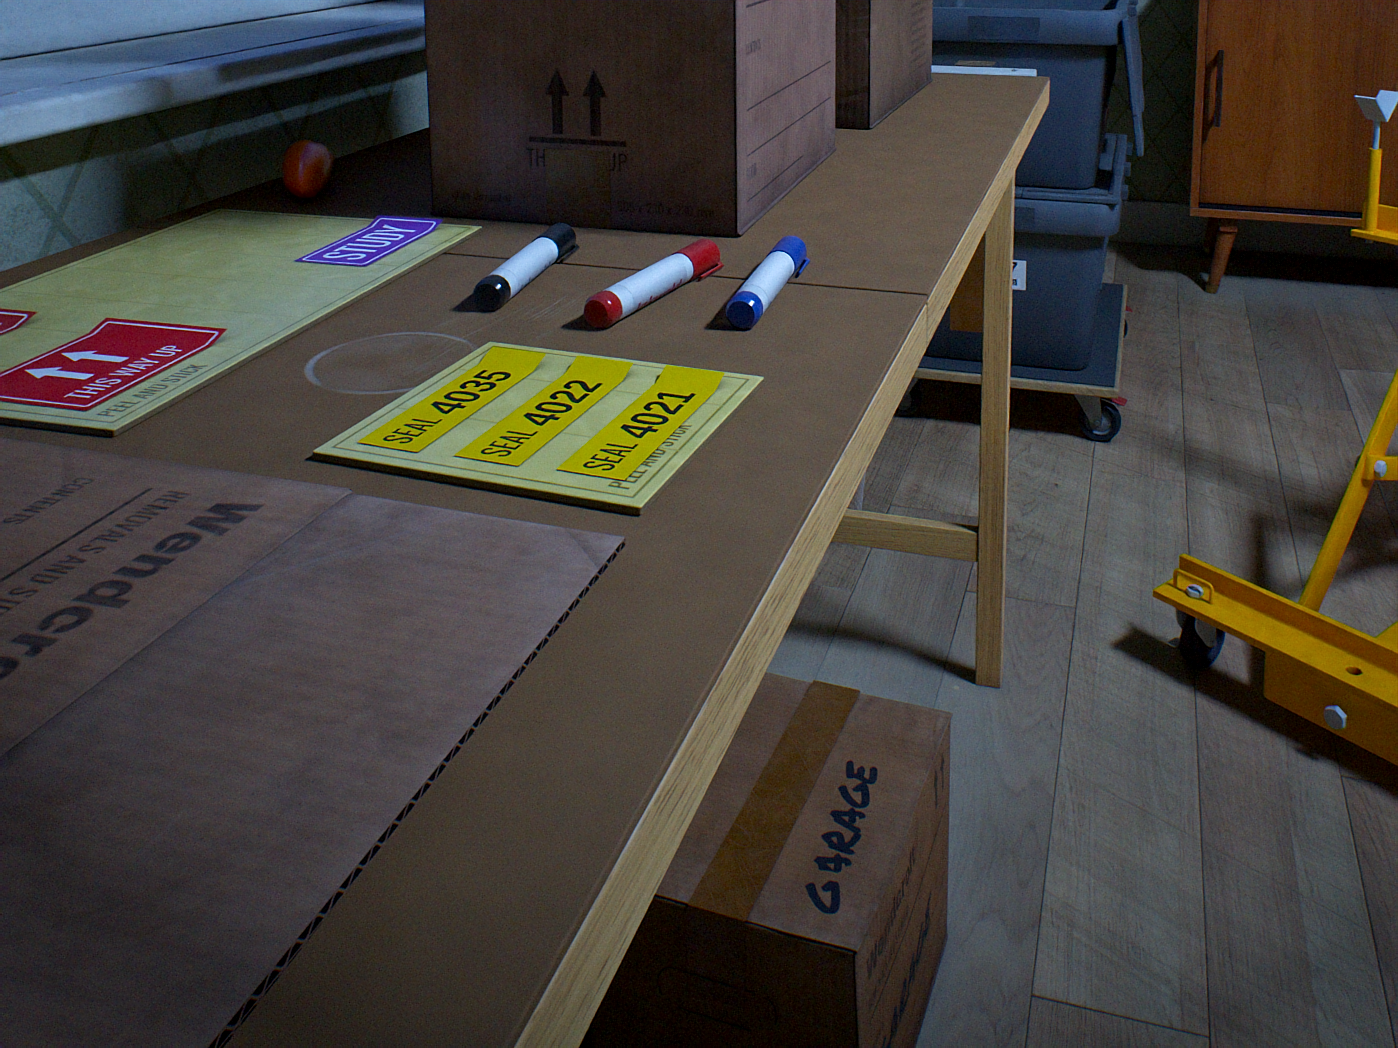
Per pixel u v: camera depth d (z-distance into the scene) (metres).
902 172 1.082
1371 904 1.276
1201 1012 1.155
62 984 0.273
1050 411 2.464
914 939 1.085
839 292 0.767
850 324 0.711
